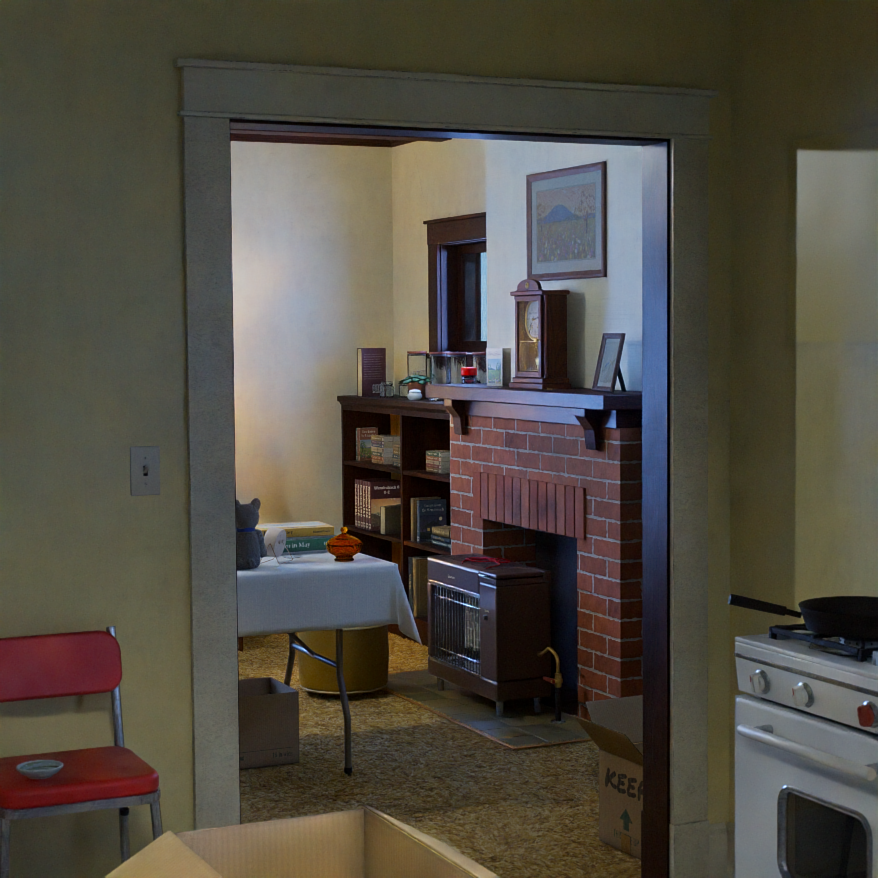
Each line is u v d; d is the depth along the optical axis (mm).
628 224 6857
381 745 6576
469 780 6029
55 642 3881
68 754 3846
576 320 7255
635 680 6682
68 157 3959
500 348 7578
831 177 4315
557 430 7040
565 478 6993
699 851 4746
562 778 6057
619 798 5186
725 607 4771
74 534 4009
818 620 3410
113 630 3954
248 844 2167
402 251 9414
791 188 4463
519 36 4419
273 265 9248
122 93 4003
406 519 8757
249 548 5909
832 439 4345
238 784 4187
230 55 4105
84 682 3895
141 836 4112
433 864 2039
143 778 3656
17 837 3990
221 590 4144
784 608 3464
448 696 7387
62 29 3938
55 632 4002
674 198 4613
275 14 4146
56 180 3950
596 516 6778
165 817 4135
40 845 4013
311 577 5928
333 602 5961
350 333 9452
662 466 4689
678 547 4675
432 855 2041
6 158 3901
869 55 4169
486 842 5311
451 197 8838
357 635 7341
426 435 8779
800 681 3368
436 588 7495
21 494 3953
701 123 4633
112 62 3989
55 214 3953
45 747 4006
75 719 4032
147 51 4022
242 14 4112
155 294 4059
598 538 6770
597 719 5330
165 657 4114
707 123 4641
